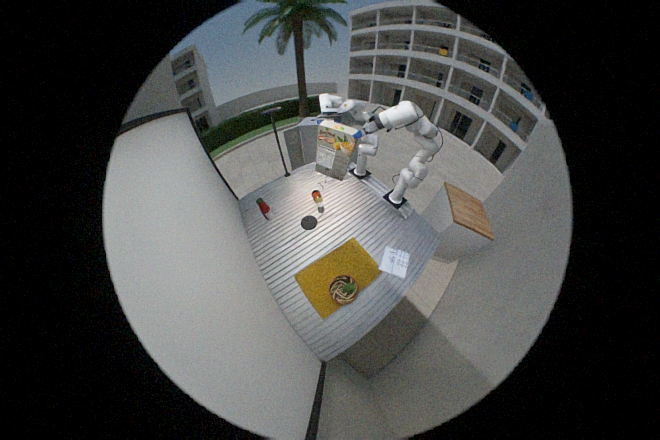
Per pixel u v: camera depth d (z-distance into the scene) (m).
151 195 0.103
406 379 0.419
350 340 0.505
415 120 0.335
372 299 0.650
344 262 0.783
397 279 0.716
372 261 0.787
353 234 0.904
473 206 1.042
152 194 0.107
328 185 1.190
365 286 0.694
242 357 0.140
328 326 0.560
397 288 0.691
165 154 0.162
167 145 0.167
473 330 0.395
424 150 0.650
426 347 0.668
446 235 1.117
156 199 0.123
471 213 0.975
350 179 1.250
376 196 1.126
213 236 0.403
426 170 0.682
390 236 0.898
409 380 0.389
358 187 1.185
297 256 0.798
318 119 0.585
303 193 1.124
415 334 0.997
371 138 0.949
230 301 0.281
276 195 1.108
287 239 0.865
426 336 0.822
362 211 1.024
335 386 0.354
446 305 1.009
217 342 0.118
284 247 0.829
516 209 0.624
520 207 0.548
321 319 0.577
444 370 0.272
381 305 0.634
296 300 0.634
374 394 0.394
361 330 0.547
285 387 0.131
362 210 1.030
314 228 0.924
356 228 0.933
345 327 0.552
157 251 0.095
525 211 0.441
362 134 0.423
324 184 1.197
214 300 0.215
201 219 0.356
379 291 0.687
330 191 1.144
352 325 0.559
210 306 0.185
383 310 0.606
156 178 0.124
